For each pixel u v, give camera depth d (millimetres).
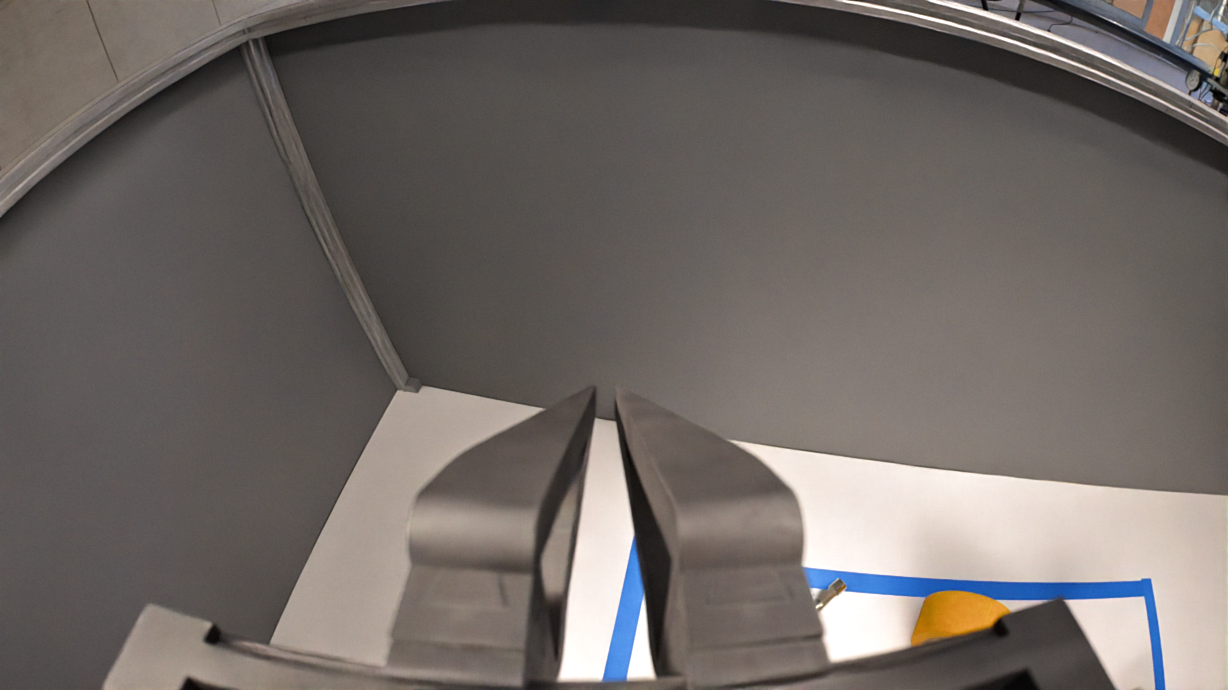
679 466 85
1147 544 509
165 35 906
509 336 633
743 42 321
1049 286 390
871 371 535
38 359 233
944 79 296
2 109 528
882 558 566
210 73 341
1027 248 371
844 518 607
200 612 398
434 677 55
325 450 610
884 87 316
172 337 365
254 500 486
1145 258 328
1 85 504
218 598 426
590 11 326
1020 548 548
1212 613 403
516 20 340
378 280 608
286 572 540
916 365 511
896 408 570
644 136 397
